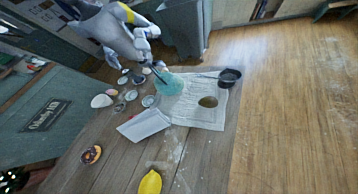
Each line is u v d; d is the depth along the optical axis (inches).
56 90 43.72
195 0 29.07
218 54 59.59
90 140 19.08
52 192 16.21
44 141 44.13
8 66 67.67
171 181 11.87
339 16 45.86
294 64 42.81
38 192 17.06
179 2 36.40
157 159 13.58
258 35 56.96
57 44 84.98
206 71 18.32
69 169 17.35
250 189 29.38
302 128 32.24
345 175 25.45
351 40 40.32
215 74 17.31
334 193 24.68
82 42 97.76
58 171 17.89
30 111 38.77
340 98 32.86
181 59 68.16
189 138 13.59
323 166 27.22
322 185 25.79
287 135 32.56
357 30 41.45
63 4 74.23
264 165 30.88
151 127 13.85
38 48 76.80
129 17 17.28
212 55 60.76
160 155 13.70
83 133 20.62
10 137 36.15
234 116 13.15
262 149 32.82
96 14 15.73
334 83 35.29
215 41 66.12
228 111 13.69
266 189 28.42
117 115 20.04
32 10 70.39
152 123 13.59
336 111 31.66
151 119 13.14
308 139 30.61
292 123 33.62
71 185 15.74
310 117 32.92
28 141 40.09
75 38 92.68
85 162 15.15
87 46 101.96
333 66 37.90
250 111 39.38
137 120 14.26
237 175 31.70
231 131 12.42
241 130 37.24
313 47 43.78
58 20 82.14
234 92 14.73
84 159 15.75
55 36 82.71
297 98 36.58
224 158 11.35
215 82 16.55
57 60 86.84
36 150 42.62
